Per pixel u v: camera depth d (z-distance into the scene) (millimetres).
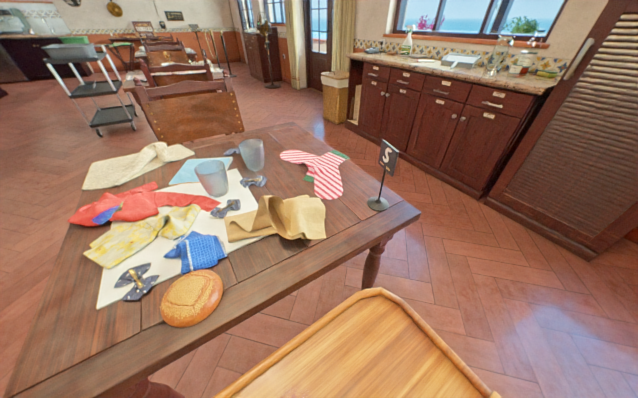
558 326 1095
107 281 479
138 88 1046
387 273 1321
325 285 1260
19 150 2543
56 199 1854
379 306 425
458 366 345
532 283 1273
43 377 354
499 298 1204
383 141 583
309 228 588
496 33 1879
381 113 2430
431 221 1663
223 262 523
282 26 4614
